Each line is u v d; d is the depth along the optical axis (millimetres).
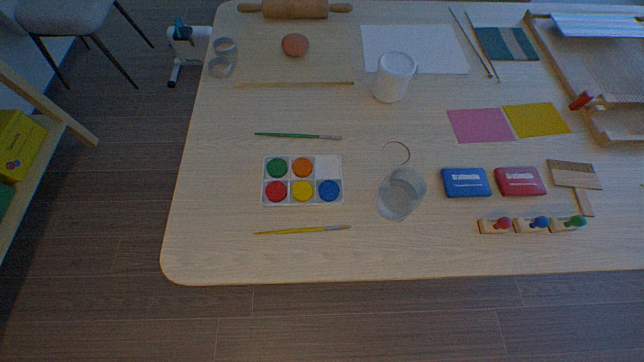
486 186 558
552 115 671
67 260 1196
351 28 808
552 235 532
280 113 656
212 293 1150
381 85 630
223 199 552
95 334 1071
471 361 1057
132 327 1085
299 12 790
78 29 1271
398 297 1158
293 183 567
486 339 1092
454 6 872
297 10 786
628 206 564
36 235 1243
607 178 594
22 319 1087
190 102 1621
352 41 781
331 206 550
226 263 496
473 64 749
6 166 1065
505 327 1113
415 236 526
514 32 812
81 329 1077
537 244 523
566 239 529
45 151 1195
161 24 1948
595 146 632
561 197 570
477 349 1076
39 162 1169
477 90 705
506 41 794
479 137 634
